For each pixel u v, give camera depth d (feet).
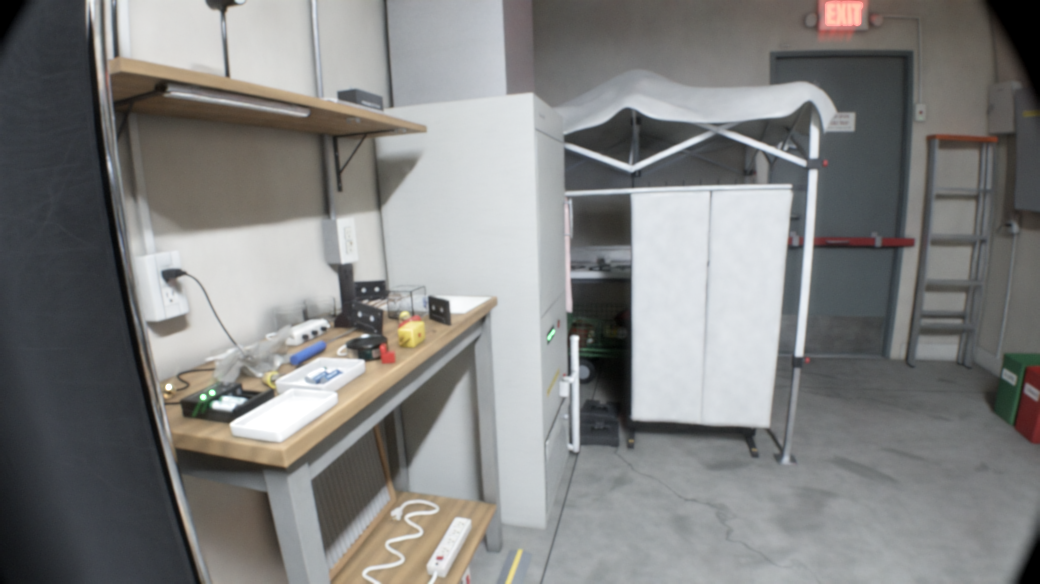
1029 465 6.122
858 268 10.811
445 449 6.144
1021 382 7.132
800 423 8.281
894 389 9.302
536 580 5.214
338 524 4.676
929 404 8.515
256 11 3.662
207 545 3.367
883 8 9.300
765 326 6.856
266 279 3.958
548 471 6.044
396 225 5.602
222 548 3.501
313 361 3.046
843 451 7.272
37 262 0.882
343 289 4.081
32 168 0.836
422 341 3.626
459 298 5.052
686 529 5.871
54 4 0.760
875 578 4.737
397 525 5.196
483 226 5.325
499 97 4.956
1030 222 8.233
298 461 2.308
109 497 1.002
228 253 3.567
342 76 4.842
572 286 12.652
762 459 7.272
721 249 6.787
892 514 5.699
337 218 4.867
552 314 6.137
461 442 6.055
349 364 3.052
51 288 0.893
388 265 5.751
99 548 1.048
